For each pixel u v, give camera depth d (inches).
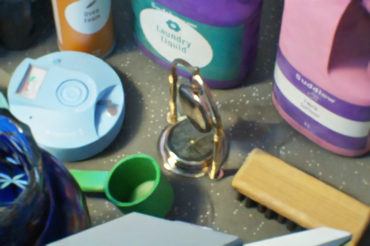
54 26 43.15
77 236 16.03
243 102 41.35
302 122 39.75
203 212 38.93
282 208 37.44
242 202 39.15
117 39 42.84
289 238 19.32
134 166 38.45
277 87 39.82
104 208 38.99
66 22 40.17
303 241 19.15
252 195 37.84
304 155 40.17
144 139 40.48
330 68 36.32
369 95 36.48
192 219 38.78
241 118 40.98
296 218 37.35
